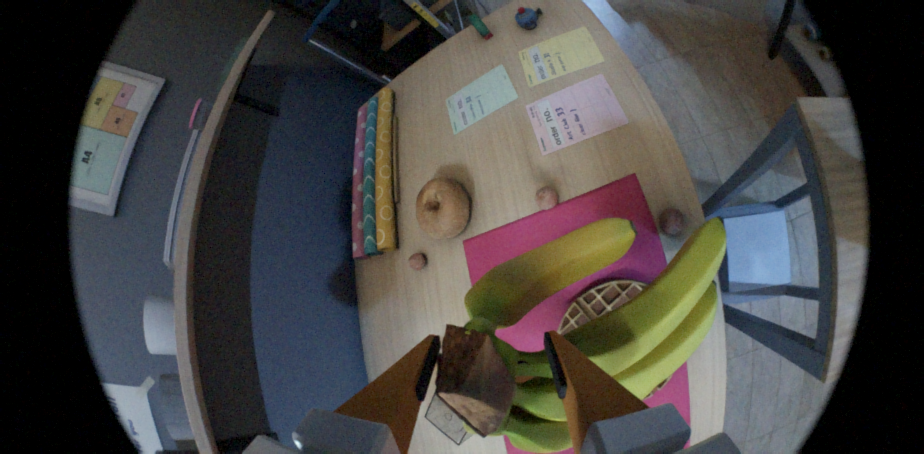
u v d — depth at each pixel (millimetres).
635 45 1088
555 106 391
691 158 903
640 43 1070
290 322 462
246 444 259
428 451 419
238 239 409
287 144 556
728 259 604
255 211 457
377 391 60
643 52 1060
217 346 307
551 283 162
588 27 369
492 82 473
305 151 602
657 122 294
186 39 283
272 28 523
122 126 171
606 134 339
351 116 770
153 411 134
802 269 490
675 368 122
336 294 586
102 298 117
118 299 150
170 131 284
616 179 324
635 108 315
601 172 338
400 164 587
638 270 290
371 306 573
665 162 285
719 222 134
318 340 504
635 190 307
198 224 335
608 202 327
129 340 149
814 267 441
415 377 69
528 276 146
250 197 451
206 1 305
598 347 100
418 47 1048
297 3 485
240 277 394
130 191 202
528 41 441
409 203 547
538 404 97
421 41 1091
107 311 121
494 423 68
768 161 253
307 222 570
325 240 602
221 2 350
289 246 513
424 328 473
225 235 385
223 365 303
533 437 98
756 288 516
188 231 211
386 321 536
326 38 718
